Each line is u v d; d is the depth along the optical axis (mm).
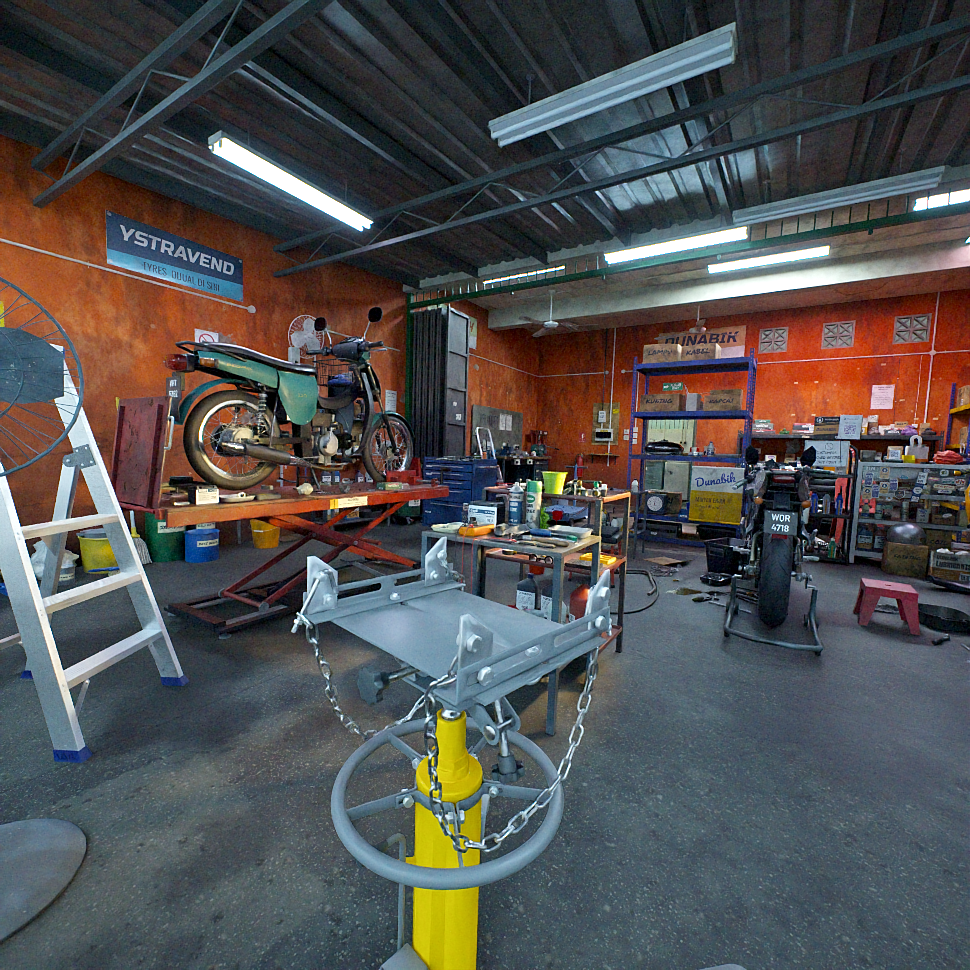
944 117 2976
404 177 3692
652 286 6781
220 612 2802
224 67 2036
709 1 2162
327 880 1104
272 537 4533
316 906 1041
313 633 2536
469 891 695
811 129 2442
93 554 3483
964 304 6534
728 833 1279
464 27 2330
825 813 1363
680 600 3317
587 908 1056
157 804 1317
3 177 3190
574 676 2145
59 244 3454
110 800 1326
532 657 560
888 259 5394
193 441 2482
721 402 5130
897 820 1345
